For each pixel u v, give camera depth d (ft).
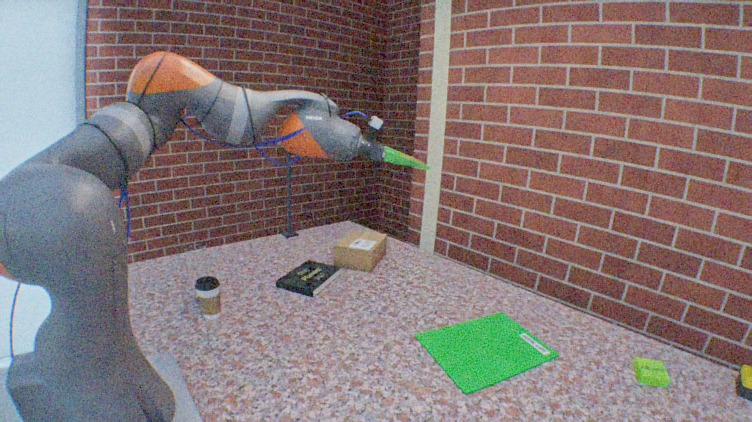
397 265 4.001
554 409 1.813
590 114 3.013
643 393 1.817
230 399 1.848
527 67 3.427
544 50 3.230
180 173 6.256
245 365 2.174
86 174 1.192
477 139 4.113
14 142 3.944
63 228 0.999
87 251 1.080
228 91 2.271
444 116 4.426
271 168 7.638
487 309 3.064
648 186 2.685
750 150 1.885
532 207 3.705
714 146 2.135
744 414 1.390
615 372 2.078
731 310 2.126
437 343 2.529
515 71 3.548
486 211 4.188
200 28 5.704
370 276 3.686
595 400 1.837
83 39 4.289
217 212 7.002
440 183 4.672
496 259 4.176
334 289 3.360
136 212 5.807
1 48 3.383
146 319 2.526
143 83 1.903
